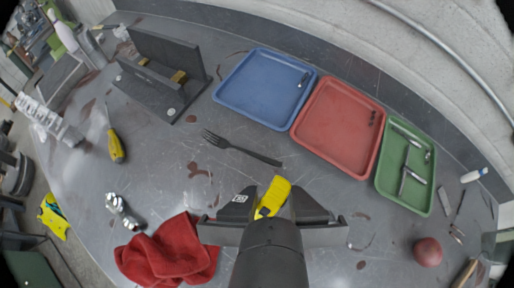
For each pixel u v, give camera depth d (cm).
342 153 38.9
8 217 70.2
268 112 42.6
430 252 23.9
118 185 34.9
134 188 34.9
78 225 30.0
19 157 95.0
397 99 41.2
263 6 43.0
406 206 32.1
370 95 46.3
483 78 20.0
